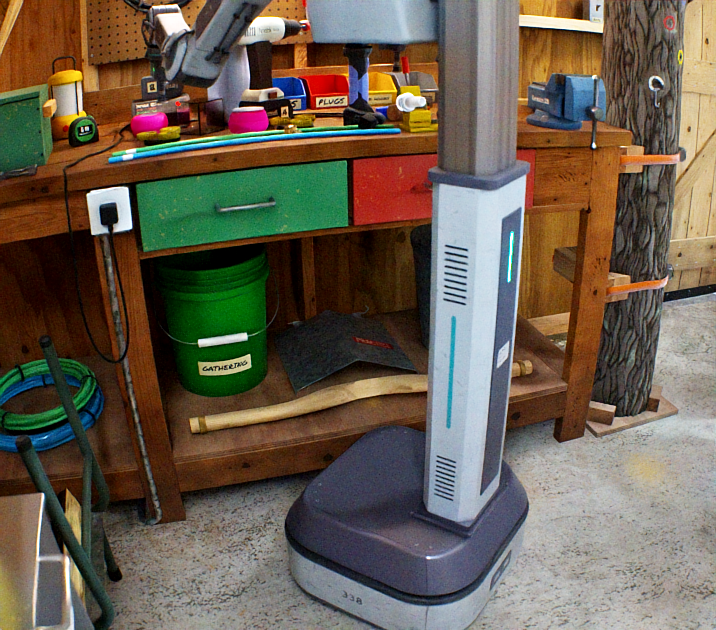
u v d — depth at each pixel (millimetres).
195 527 1626
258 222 1381
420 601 1192
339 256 2263
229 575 1480
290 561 1397
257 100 1498
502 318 1115
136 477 1552
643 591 1385
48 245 1936
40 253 1937
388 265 2332
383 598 1234
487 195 990
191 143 1365
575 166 1577
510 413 1825
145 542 1564
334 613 1382
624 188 1756
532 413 1851
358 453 1486
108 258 1303
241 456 1618
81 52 1736
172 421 1702
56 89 1536
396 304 2402
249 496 1744
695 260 2771
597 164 1594
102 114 1746
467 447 1177
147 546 1551
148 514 1660
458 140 985
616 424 1978
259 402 1789
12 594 589
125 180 1248
